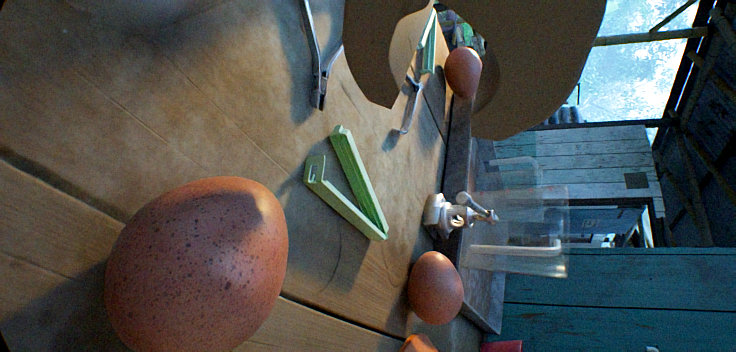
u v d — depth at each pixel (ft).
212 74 0.507
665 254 2.695
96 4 0.340
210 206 0.329
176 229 0.297
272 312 0.606
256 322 0.337
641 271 2.704
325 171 0.779
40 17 0.289
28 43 0.281
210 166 0.500
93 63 0.342
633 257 2.797
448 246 1.421
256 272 0.329
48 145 0.301
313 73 0.736
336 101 0.828
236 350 0.520
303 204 0.707
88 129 0.339
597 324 2.640
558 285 2.960
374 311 0.969
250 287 0.321
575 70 0.304
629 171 10.811
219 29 0.516
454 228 1.346
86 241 0.333
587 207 17.552
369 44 0.371
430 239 1.446
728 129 9.418
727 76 8.770
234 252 0.315
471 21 0.297
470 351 2.195
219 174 0.518
